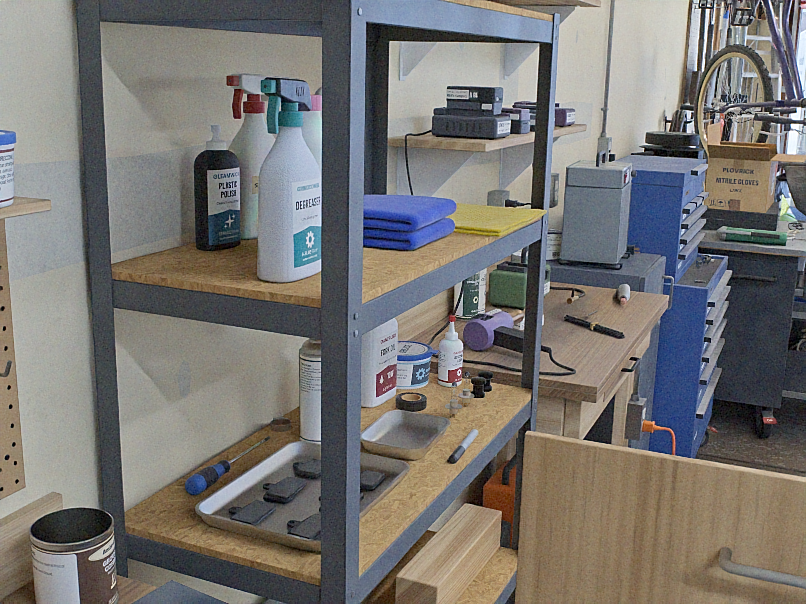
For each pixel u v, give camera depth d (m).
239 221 1.473
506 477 2.878
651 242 3.392
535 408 2.011
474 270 1.557
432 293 1.397
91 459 1.370
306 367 1.650
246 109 1.517
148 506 1.441
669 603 1.097
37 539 1.149
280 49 1.703
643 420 2.924
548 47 1.851
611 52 4.140
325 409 1.186
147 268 1.307
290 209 1.217
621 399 2.886
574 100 3.650
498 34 1.529
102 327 1.310
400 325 2.291
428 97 2.344
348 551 1.225
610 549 1.112
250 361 1.735
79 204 1.287
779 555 1.035
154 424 1.496
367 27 1.926
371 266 1.354
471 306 2.524
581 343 2.357
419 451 1.622
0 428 1.172
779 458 3.964
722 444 4.103
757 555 1.044
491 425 1.803
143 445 1.477
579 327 2.502
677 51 5.800
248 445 1.681
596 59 3.901
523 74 3.024
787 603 1.042
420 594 1.802
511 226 1.672
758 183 4.201
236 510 1.418
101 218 1.270
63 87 1.235
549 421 2.122
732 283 4.068
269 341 1.788
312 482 1.534
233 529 1.359
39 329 1.247
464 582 1.922
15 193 1.181
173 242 1.487
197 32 1.478
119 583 1.262
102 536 1.166
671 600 1.095
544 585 1.156
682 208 3.354
